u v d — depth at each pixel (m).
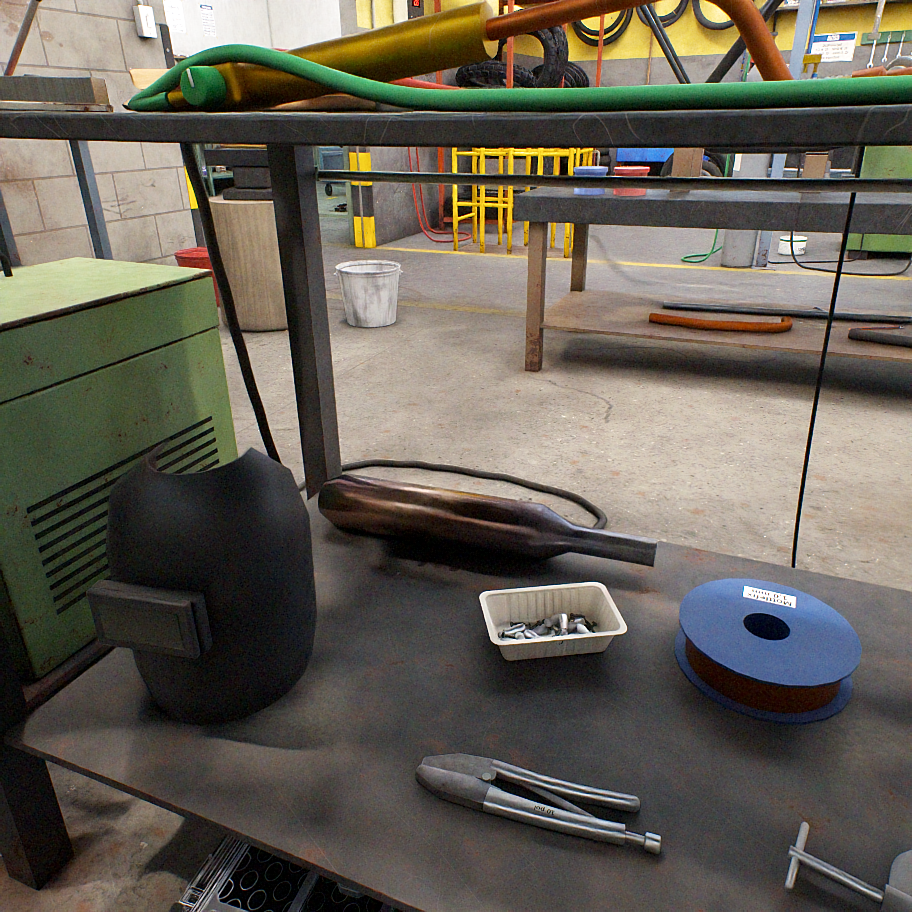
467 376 2.623
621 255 4.736
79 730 0.830
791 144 0.263
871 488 1.821
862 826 0.711
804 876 0.666
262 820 0.721
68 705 0.865
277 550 0.784
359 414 2.304
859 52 7.264
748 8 0.357
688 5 7.657
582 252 2.985
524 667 0.909
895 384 2.488
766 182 0.934
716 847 0.691
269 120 0.340
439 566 1.112
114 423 1.177
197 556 0.734
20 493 1.049
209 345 1.343
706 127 0.271
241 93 0.464
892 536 1.620
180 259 3.480
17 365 1.015
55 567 1.121
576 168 2.375
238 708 0.828
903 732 0.815
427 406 2.360
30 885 0.915
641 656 0.926
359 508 1.157
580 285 3.041
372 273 3.110
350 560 1.130
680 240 5.222
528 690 0.874
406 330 3.185
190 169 1.091
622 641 0.952
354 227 5.186
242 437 2.150
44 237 3.112
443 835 0.703
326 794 0.746
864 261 4.400
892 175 4.221
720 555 1.133
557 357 2.812
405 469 1.945
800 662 0.834
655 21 2.417
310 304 1.223
